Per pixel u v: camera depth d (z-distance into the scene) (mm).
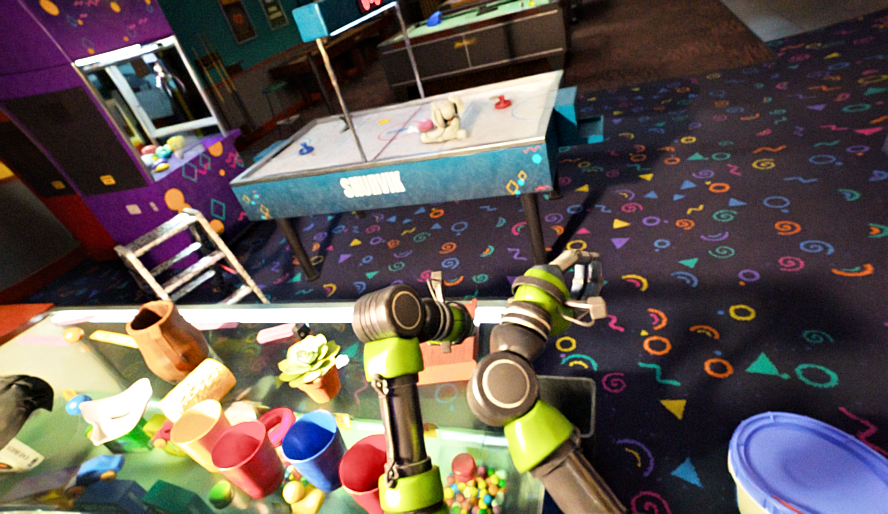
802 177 2661
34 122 3278
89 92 2978
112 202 3564
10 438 1097
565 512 476
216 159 3823
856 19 4391
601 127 2431
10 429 1096
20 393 1120
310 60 5864
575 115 2353
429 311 629
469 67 5846
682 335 1979
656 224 2663
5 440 1093
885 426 1524
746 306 2013
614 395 1831
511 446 509
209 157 3760
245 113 6861
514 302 562
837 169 2640
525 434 481
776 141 3054
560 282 579
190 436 873
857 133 2885
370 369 585
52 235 4516
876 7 4465
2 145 3829
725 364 1811
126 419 1056
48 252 4480
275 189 2690
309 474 732
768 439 1314
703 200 2732
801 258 2157
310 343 926
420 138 2592
